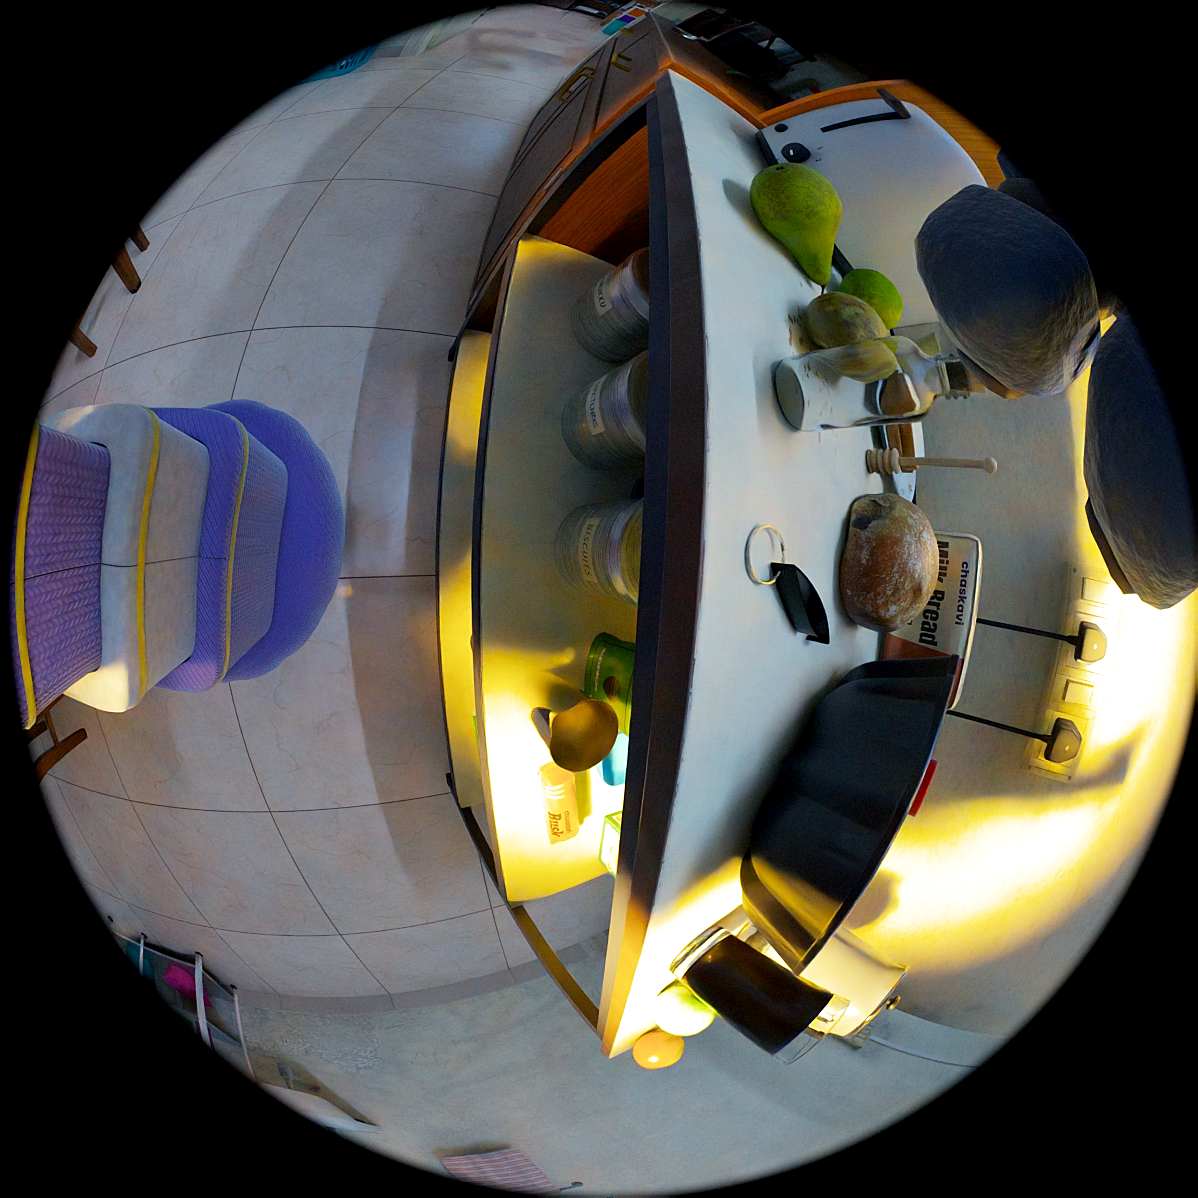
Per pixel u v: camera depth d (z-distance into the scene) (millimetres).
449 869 920
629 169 268
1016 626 235
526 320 402
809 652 199
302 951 574
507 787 489
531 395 429
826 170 103
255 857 545
